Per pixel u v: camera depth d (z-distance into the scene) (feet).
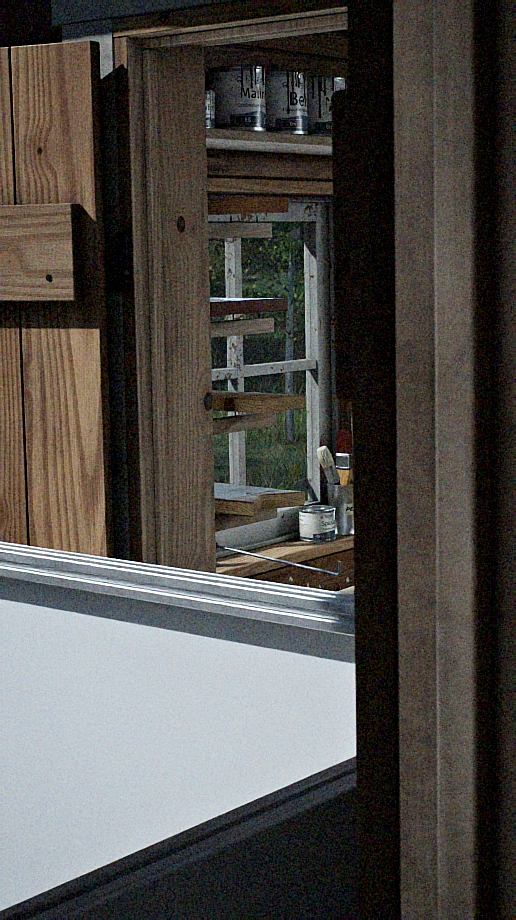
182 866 2.782
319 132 10.006
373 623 1.975
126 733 5.614
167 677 5.456
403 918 1.876
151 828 5.587
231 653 5.256
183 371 6.791
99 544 6.611
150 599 5.328
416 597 1.814
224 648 5.274
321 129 10.003
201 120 6.778
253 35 6.119
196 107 6.747
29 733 5.944
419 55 1.732
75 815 5.832
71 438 6.604
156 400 6.624
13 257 6.527
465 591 1.725
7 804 6.070
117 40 6.430
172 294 6.705
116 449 6.690
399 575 1.825
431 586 1.799
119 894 2.664
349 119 1.913
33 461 6.696
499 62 1.672
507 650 1.746
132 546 6.695
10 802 6.058
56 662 5.805
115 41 6.438
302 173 10.585
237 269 10.673
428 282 1.757
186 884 2.791
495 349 1.714
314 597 4.895
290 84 9.638
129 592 5.387
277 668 5.137
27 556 5.694
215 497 7.422
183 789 5.467
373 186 1.903
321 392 11.484
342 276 2.025
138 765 5.594
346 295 2.025
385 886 2.009
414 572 1.812
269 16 5.947
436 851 1.836
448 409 1.713
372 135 1.895
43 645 5.840
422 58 1.730
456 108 1.665
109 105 6.497
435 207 1.696
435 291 1.708
